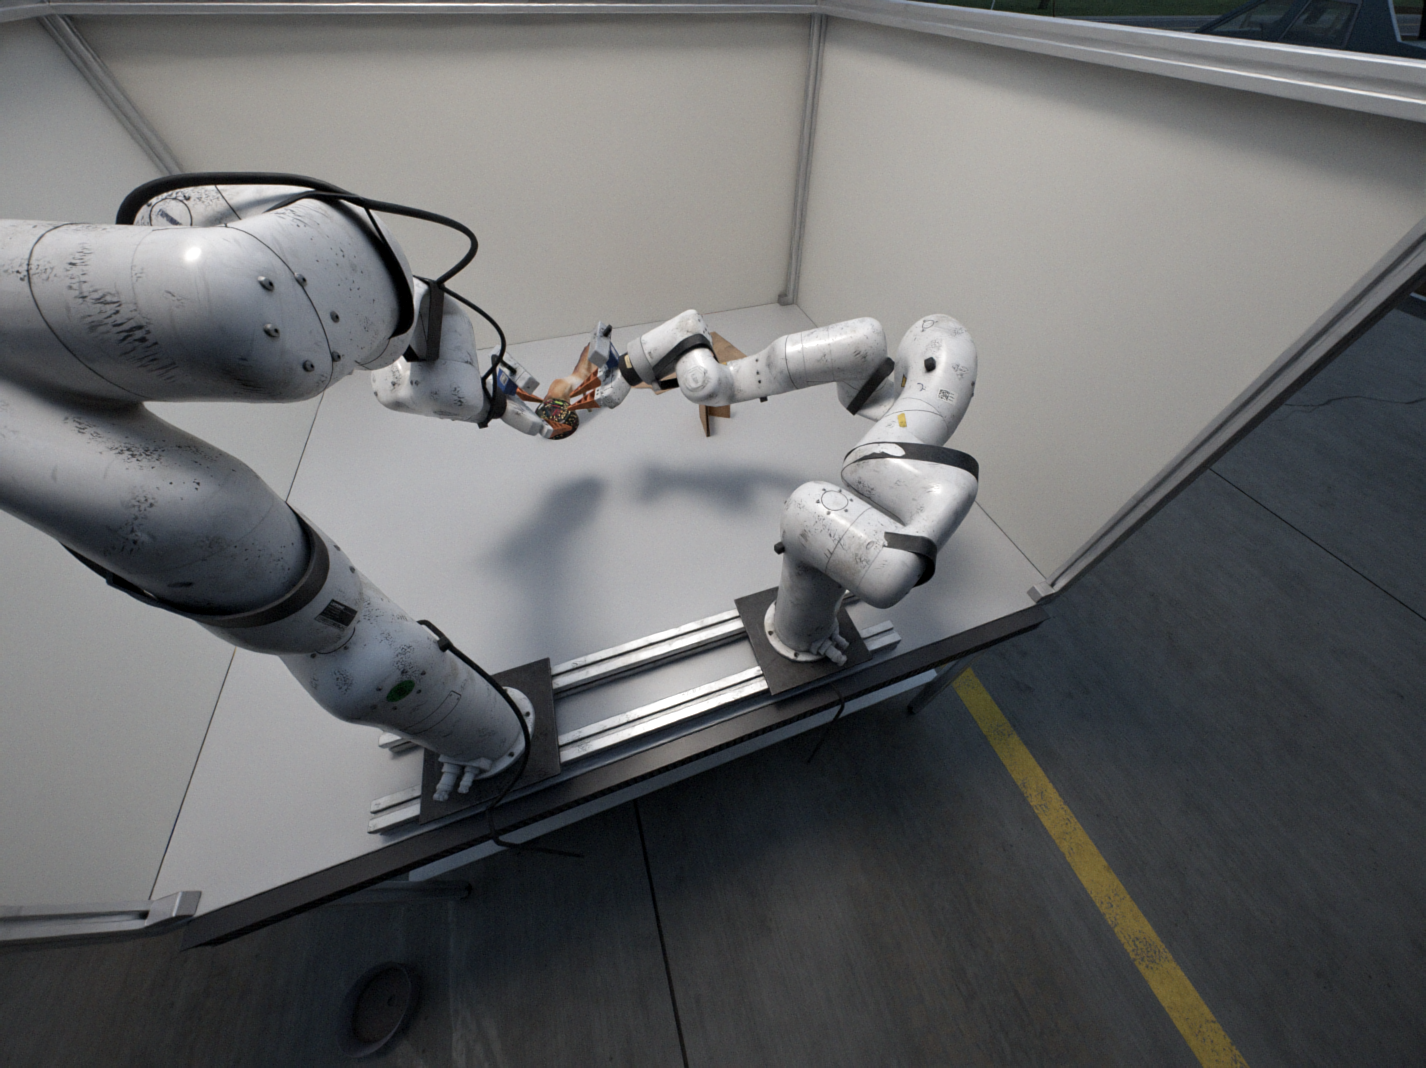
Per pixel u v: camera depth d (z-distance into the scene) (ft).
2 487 0.685
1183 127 1.716
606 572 2.831
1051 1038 3.351
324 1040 3.285
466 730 1.714
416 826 1.994
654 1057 3.261
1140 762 4.527
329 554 1.109
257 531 0.922
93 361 0.701
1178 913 3.808
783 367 2.258
